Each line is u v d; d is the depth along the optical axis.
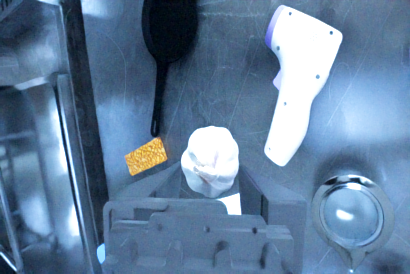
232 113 0.336
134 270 0.080
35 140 0.620
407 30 0.215
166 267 0.079
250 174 0.143
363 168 0.257
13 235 0.699
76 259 0.612
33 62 0.621
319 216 0.256
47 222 0.684
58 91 0.506
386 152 0.243
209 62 0.341
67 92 0.522
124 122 0.474
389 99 0.233
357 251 0.240
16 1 0.460
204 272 0.079
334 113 0.264
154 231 0.084
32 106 0.592
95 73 0.500
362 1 0.231
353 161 0.262
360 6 0.232
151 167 0.453
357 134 0.255
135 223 0.093
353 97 0.251
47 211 0.667
